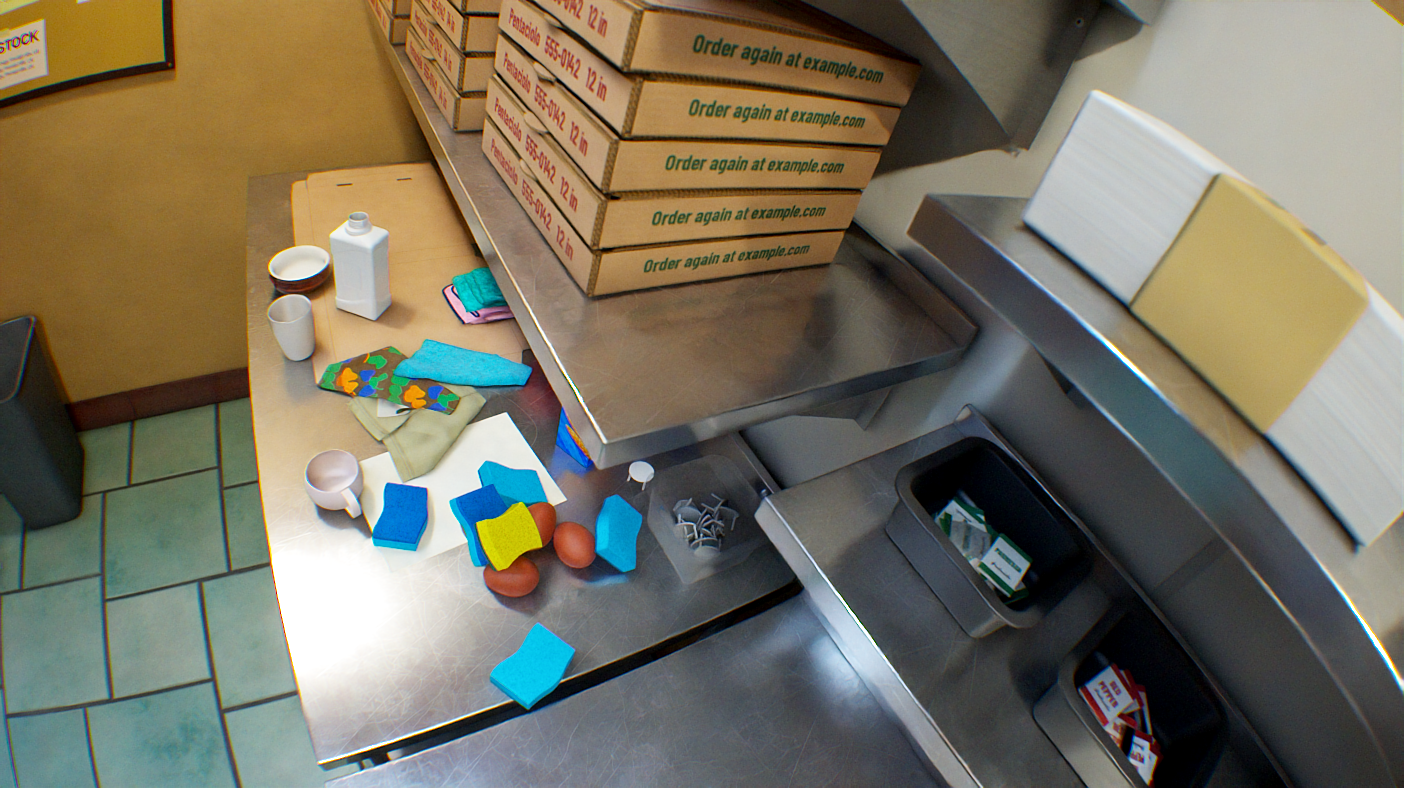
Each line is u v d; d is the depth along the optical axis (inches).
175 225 56.71
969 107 24.77
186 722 45.86
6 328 46.26
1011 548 21.07
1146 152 11.69
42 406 48.53
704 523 37.92
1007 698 17.82
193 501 63.39
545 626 32.54
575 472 40.92
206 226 59.22
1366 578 8.01
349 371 41.02
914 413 30.75
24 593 45.04
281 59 52.69
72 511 53.78
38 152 40.75
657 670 32.40
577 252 21.90
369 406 39.68
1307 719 15.27
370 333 44.54
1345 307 8.54
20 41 31.91
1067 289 12.50
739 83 19.22
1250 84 15.17
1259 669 17.33
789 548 21.10
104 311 56.59
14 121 36.64
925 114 26.70
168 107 48.31
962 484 24.07
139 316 60.12
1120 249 12.71
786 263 26.97
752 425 21.20
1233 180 10.14
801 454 38.53
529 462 40.43
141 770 40.01
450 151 27.75
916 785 30.38
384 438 38.21
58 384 57.02
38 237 45.82
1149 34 17.65
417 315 47.39
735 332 22.91
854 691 34.19
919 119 27.04
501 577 31.85
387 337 44.75
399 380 41.25
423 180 62.61
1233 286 10.56
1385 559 8.79
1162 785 14.99
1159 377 10.82
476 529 31.38
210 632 53.61
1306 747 15.09
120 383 63.31
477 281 50.33
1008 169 23.98
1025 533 22.08
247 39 49.14
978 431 26.73
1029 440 25.55
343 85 58.53
